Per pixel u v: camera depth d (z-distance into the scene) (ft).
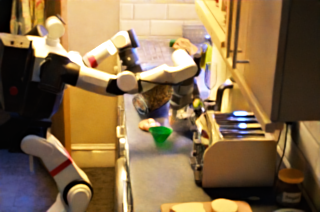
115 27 13.435
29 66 8.582
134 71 10.126
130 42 10.159
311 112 4.845
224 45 6.666
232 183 7.599
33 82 8.586
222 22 7.247
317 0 4.521
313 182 7.212
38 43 8.843
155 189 7.594
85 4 13.204
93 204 13.034
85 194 9.606
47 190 13.512
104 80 8.279
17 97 8.679
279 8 4.572
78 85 8.269
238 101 8.912
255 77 5.305
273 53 4.740
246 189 7.654
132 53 10.051
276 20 4.653
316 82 4.756
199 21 13.511
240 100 8.903
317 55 4.676
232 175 7.559
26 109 8.776
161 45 13.163
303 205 7.343
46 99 8.789
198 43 13.306
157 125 9.161
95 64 10.163
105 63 13.713
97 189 13.607
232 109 8.978
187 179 7.845
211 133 7.609
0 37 8.698
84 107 14.053
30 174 14.145
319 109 4.841
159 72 8.452
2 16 17.167
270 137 7.506
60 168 9.449
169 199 7.387
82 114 14.111
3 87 8.559
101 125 14.245
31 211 12.723
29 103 8.740
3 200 13.086
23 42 8.698
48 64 8.185
